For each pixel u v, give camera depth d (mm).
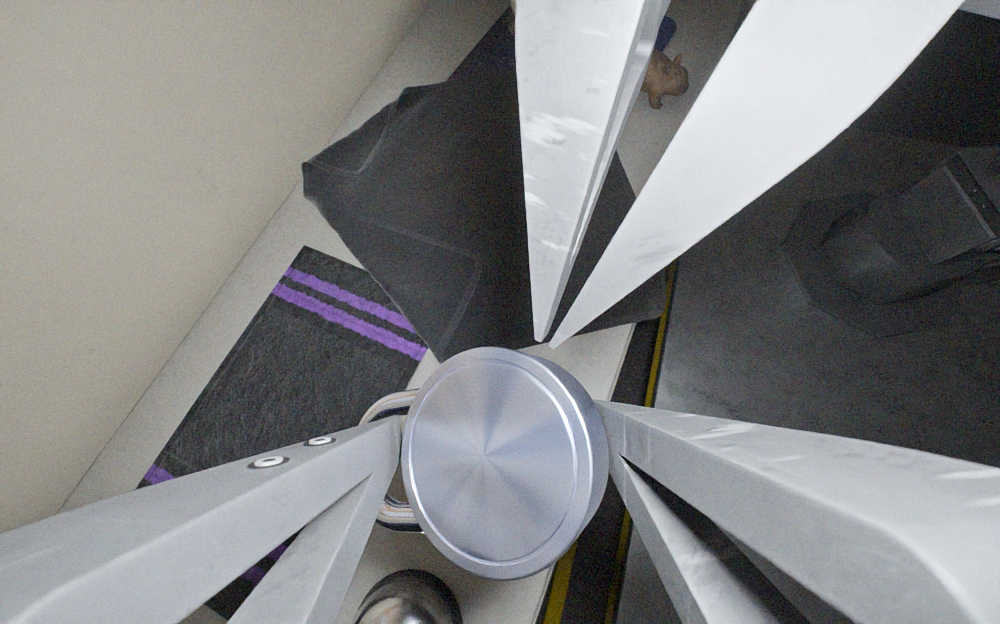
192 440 342
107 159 291
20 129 246
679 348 486
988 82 1513
